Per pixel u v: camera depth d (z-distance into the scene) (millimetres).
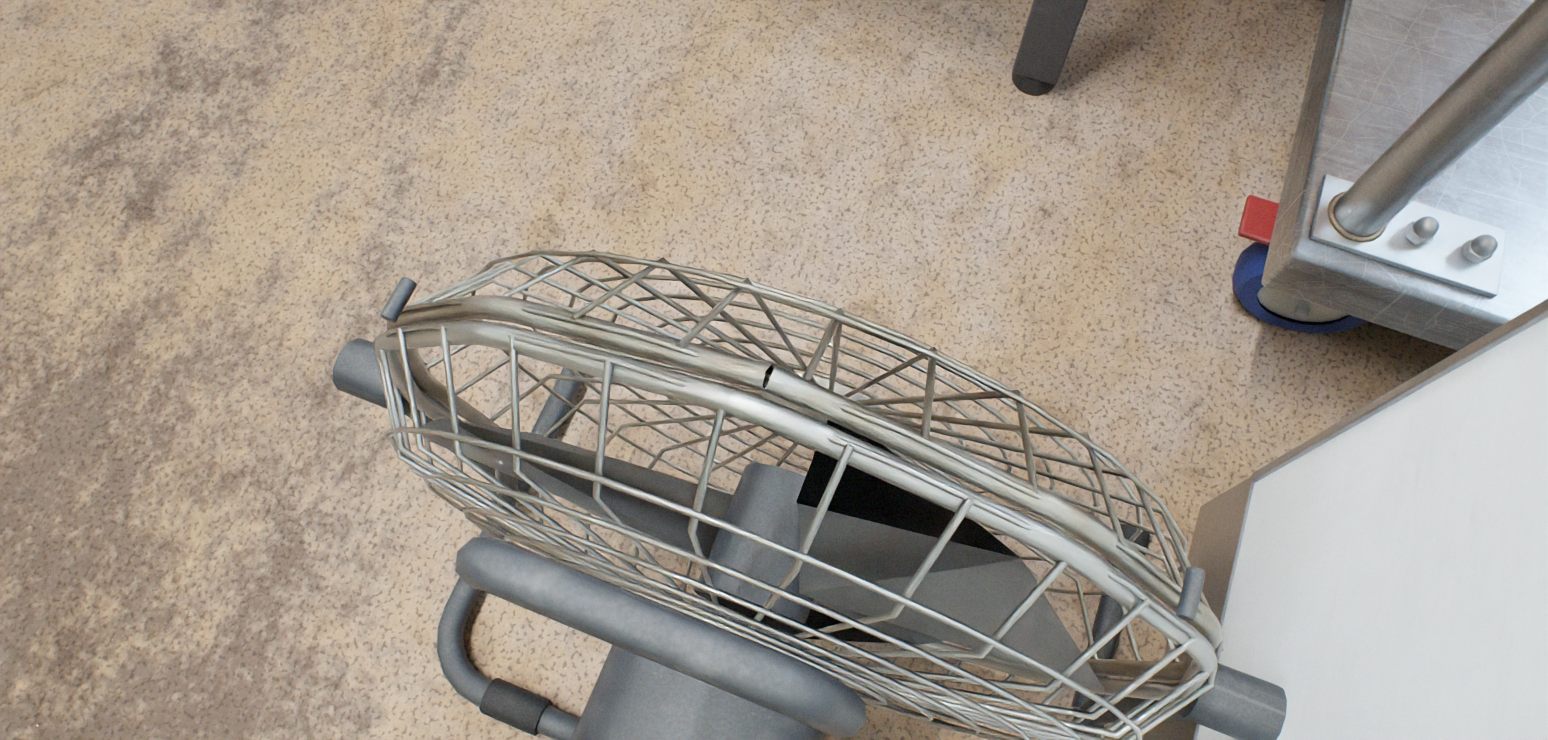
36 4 857
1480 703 324
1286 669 472
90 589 674
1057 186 782
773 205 777
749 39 836
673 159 794
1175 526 361
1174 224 769
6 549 685
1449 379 416
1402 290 548
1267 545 549
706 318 293
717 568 295
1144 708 493
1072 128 801
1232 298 746
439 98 817
